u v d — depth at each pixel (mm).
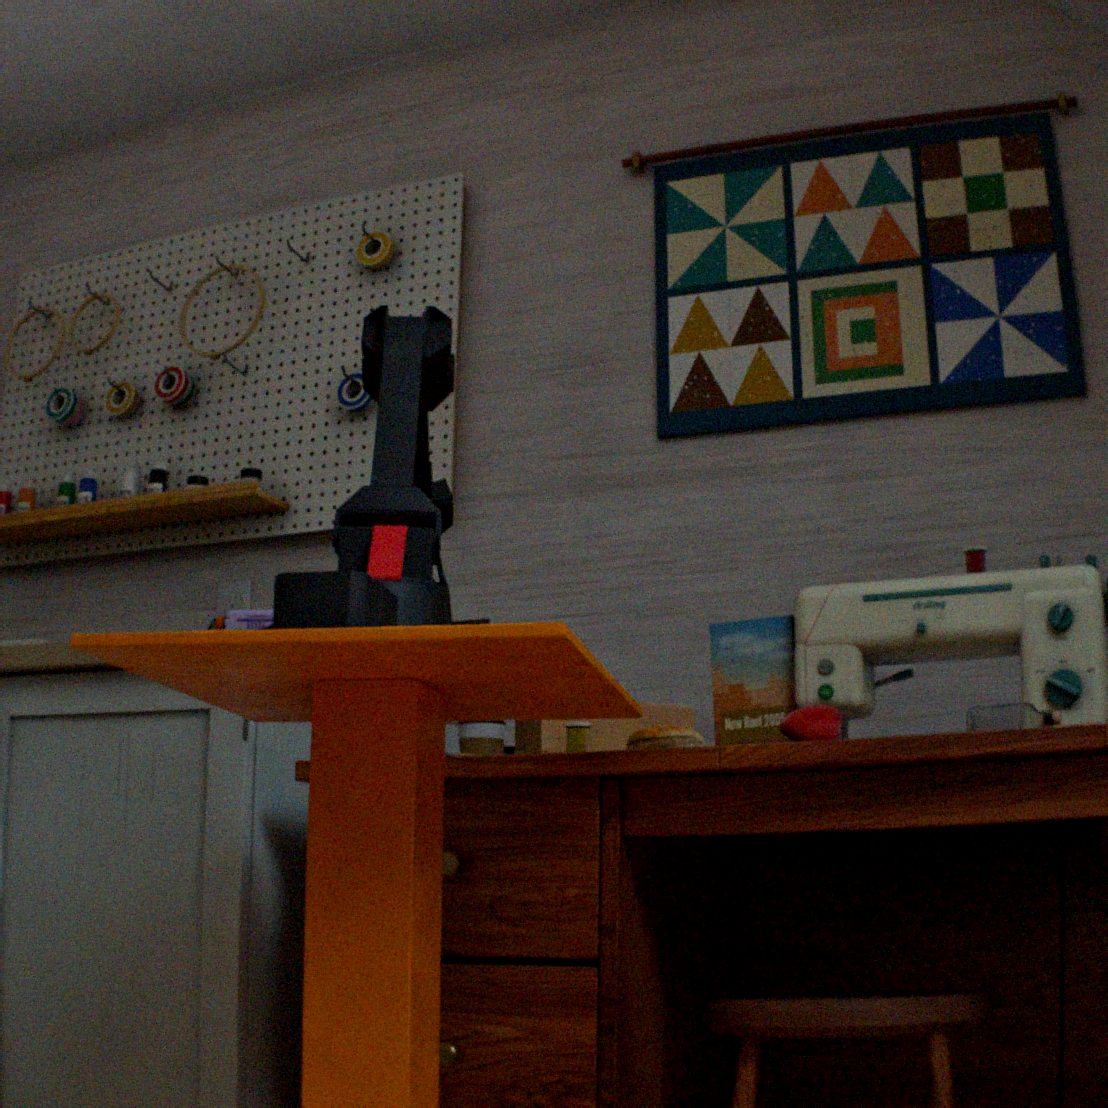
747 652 1889
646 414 2400
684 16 2548
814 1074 2009
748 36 2490
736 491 2313
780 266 2354
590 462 2418
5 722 1978
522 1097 1616
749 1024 1600
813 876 2078
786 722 1633
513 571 2425
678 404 2366
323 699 1400
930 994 1640
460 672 1357
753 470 2310
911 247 2276
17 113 2917
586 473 2416
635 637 2321
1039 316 2173
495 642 1223
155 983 1803
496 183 2612
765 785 1605
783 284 2345
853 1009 1547
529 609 2399
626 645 2324
